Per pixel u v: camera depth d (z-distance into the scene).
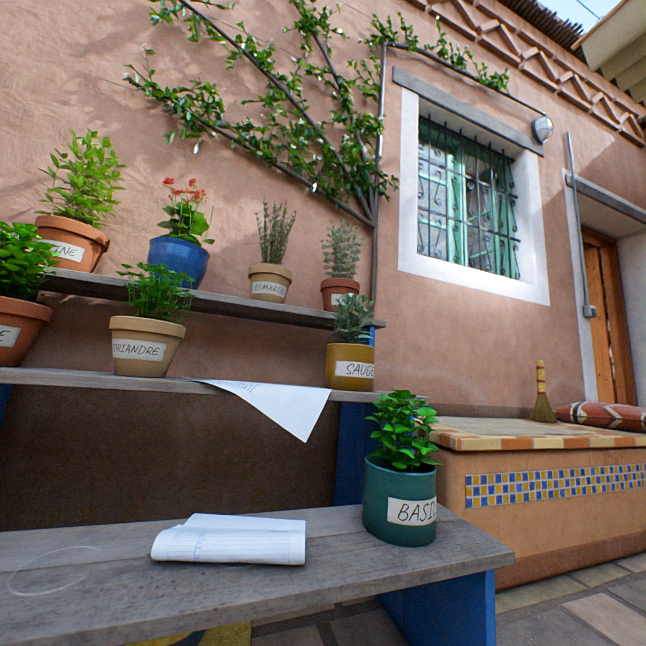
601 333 2.591
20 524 0.765
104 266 0.930
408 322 1.326
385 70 1.531
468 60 1.818
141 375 0.571
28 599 0.308
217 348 1.014
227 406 0.996
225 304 0.836
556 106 2.125
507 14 2.085
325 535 0.491
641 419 1.170
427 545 0.481
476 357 1.441
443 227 1.748
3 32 0.927
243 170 1.153
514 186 1.882
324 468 1.082
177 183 1.053
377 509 0.503
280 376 1.078
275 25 1.322
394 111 1.508
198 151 1.100
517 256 1.839
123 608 0.309
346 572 0.398
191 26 1.113
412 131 1.533
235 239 1.099
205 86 1.094
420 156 1.629
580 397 1.687
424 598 0.585
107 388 0.501
